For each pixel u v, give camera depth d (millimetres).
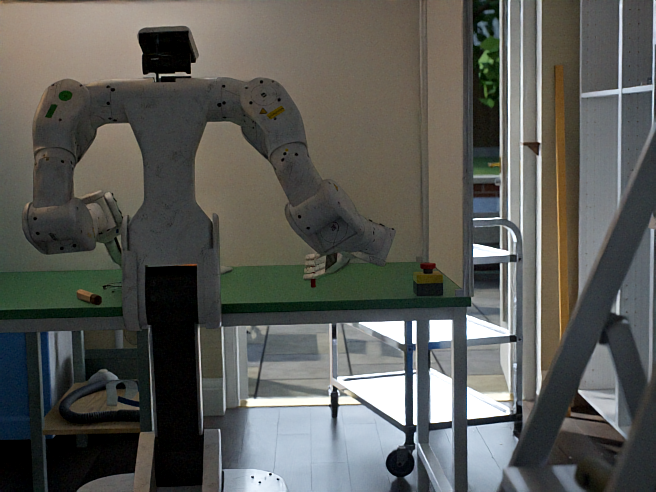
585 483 1279
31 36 3417
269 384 5393
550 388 1431
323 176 3516
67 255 3496
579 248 4710
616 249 1403
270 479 2729
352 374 5582
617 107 4641
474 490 3778
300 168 2466
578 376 1429
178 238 2522
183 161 2525
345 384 4566
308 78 3480
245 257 3529
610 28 4605
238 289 3024
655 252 3699
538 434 1441
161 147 2522
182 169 2525
